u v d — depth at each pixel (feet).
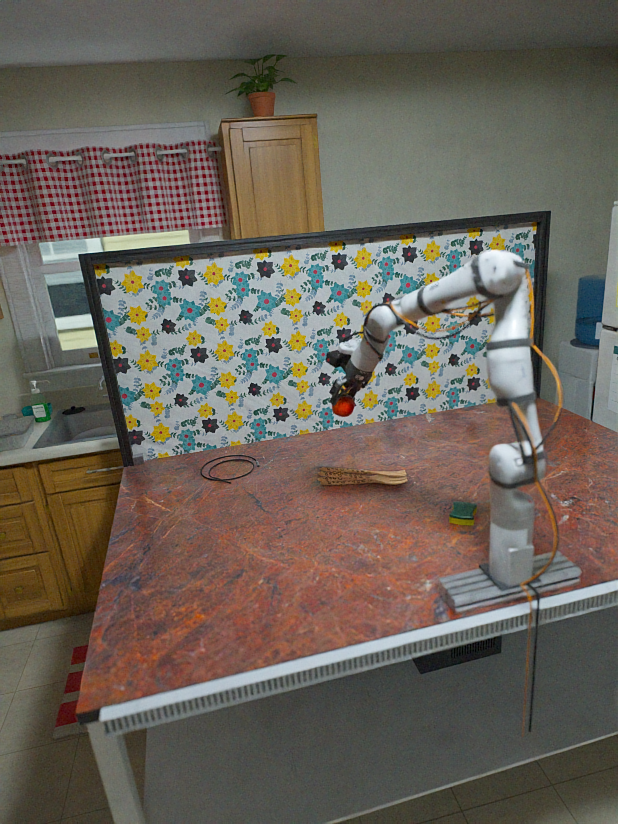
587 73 9.437
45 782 6.106
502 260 3.715
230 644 4.014
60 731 6.687
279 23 6.947
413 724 5.532
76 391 9.256
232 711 5.862
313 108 8.719
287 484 6.387
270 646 3.961
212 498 6.212
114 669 3.876
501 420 7.719
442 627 4.012
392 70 8.785
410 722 5.556
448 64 8.930
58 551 8.138
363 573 4.679
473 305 4.134
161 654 3.976
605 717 5.428
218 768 5.257
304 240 6.901
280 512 5.783
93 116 8.137
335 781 5.039
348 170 9.121
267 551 5.114
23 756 6.440
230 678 3.724
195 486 6.539
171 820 4.829
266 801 4.918
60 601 8.326
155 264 6.694
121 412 7.020
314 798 4.907
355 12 6.799
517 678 5.960
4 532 7.803
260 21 6.821
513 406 3.815
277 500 6.039
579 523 5.124
